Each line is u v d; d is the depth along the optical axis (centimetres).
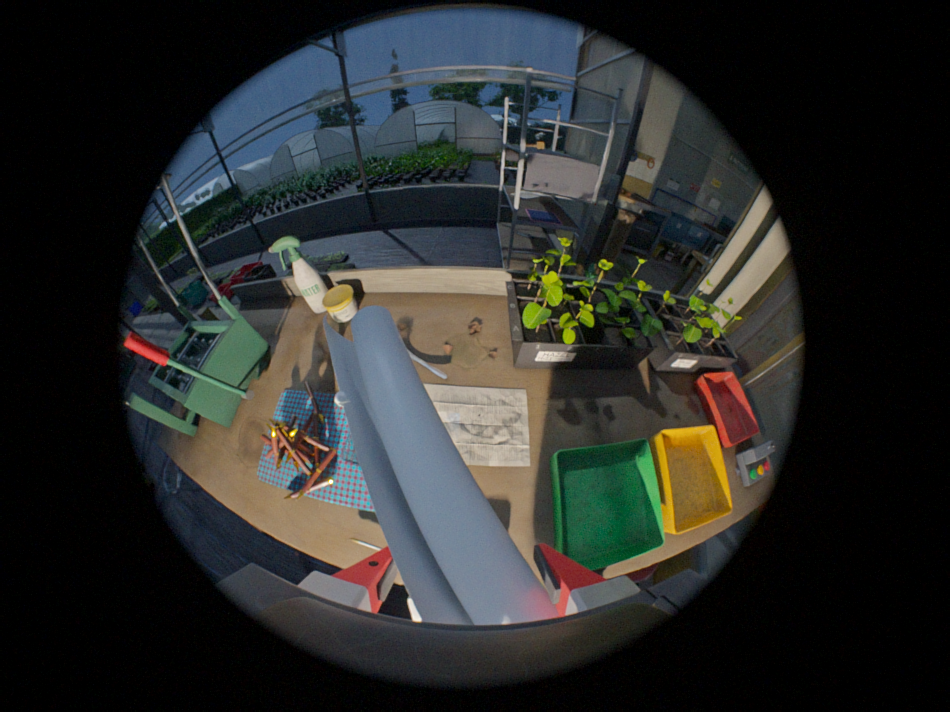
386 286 65.7
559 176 107.0
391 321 13.6
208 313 75.4
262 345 52.1
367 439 9.6
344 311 57.8
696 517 23.3
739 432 31.9
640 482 31.2
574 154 200.0
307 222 314.9
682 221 194.2
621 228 163.7
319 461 35.6
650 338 42.5
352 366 13.0
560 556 5.2
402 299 65.4
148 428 92.9
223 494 27.7
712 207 190.1
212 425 37.8
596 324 45.9
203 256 332.4
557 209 167.4
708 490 26.0
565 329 41.3
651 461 30.1
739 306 48.7
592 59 95.7
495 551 5.6
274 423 35.1
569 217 155.8
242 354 44.4
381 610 59.1
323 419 41.4
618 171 117.3
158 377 31.3
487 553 5.5
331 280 64.0
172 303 59.9
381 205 300.3
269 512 28.1
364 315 13.0
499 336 55.9
